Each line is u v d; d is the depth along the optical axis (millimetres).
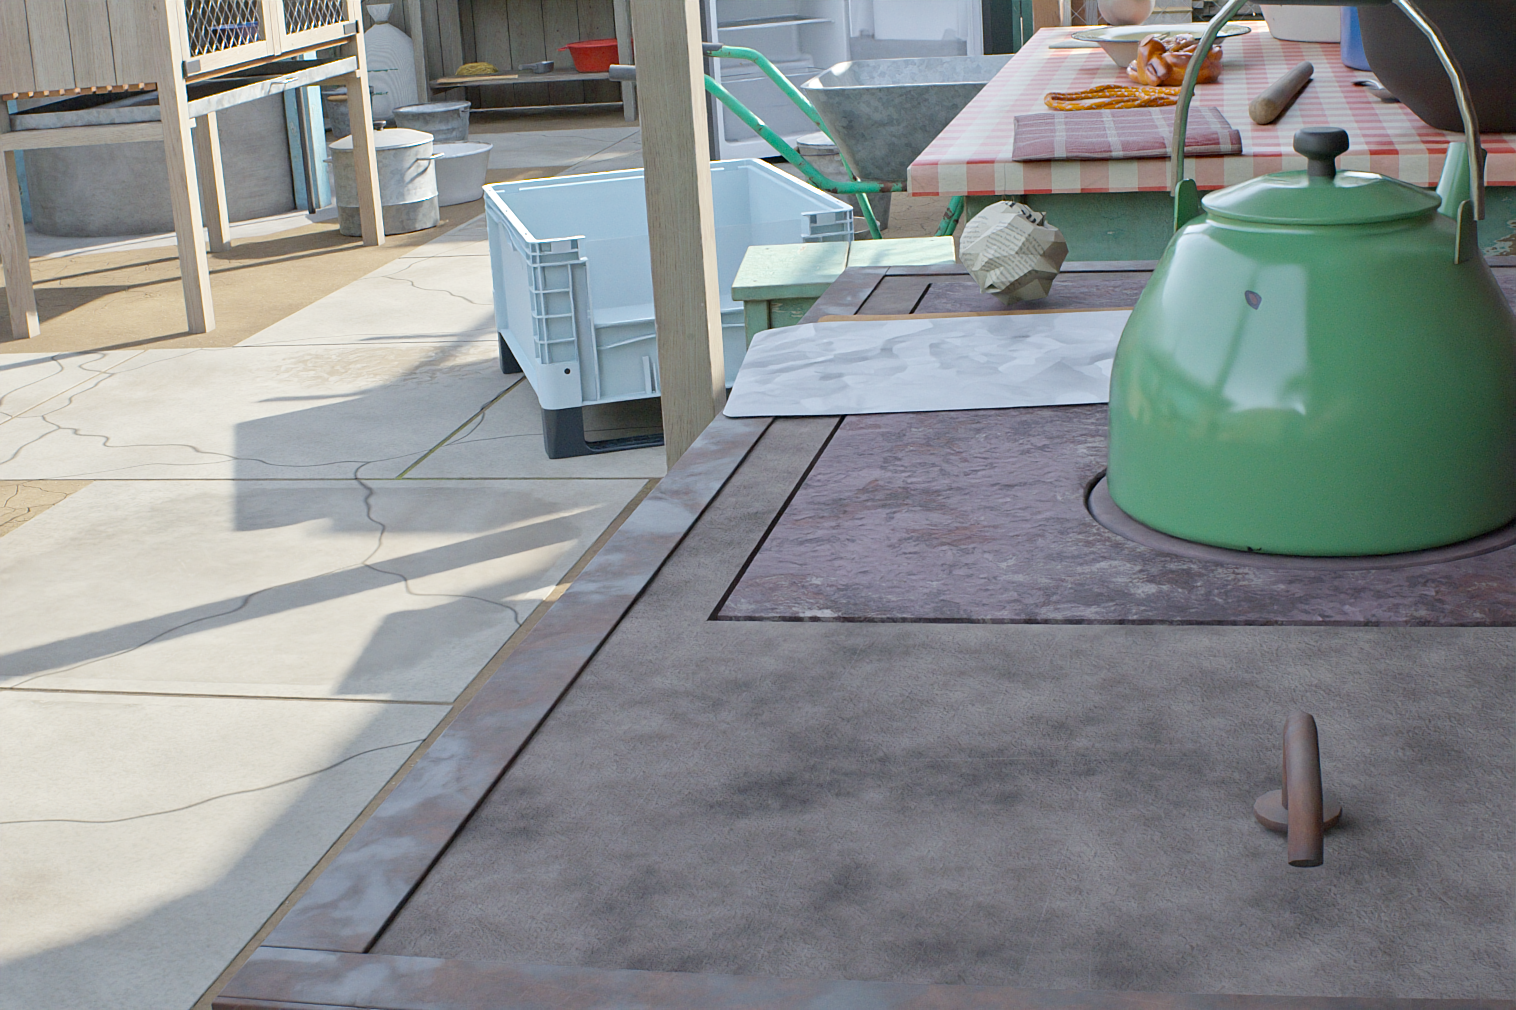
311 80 5784
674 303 3428
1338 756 705
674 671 821
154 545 3486
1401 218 895
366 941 620
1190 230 944
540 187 4469
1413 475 878
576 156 7878
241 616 3115
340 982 597
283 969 605
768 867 656
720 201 4570
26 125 5176
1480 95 1814
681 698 794
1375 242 889
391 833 690
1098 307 1398
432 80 9584
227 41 5788
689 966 599
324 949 616
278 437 4126
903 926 614
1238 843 649
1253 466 890
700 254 3395
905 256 3137
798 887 642
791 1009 569
